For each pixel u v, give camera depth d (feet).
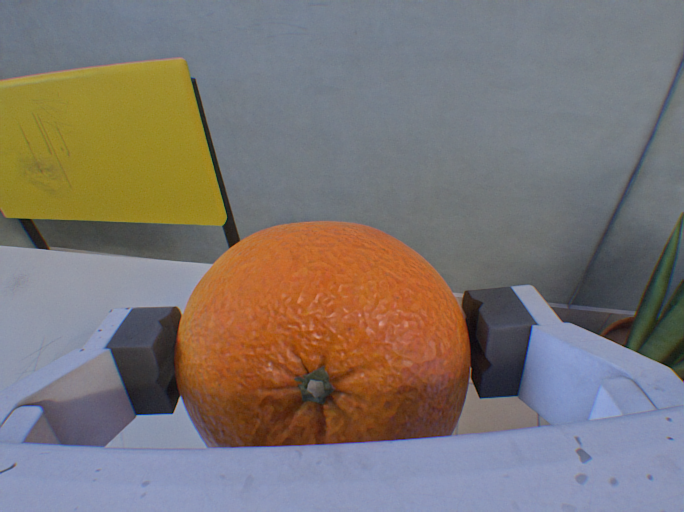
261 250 0.263
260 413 0.245
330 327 0.242
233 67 2.358
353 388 0.243
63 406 0.232
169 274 1.187
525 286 0.298
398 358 0.240
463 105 2.254
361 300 0.243
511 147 2.382
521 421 3.132
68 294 1.177
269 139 2.709
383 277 0.252
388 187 2.812
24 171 1.850
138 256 4.126
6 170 1.865
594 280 3.054
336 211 3.084
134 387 0.273
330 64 2.235
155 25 2.232
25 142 1.737
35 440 0.193
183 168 1.697
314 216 3.172
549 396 0.257
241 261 0.262
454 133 2.399
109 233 3.926
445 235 3.038
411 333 0.244
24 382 0.224
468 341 0.276
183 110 1.527
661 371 0.203
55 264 1.261
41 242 2.291
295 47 2.197
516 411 3.186
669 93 1.906
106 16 2.230
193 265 1.199
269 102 2.495
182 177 1.727
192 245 3.783
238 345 0.242
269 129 2.648
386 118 2.421
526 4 1.788
